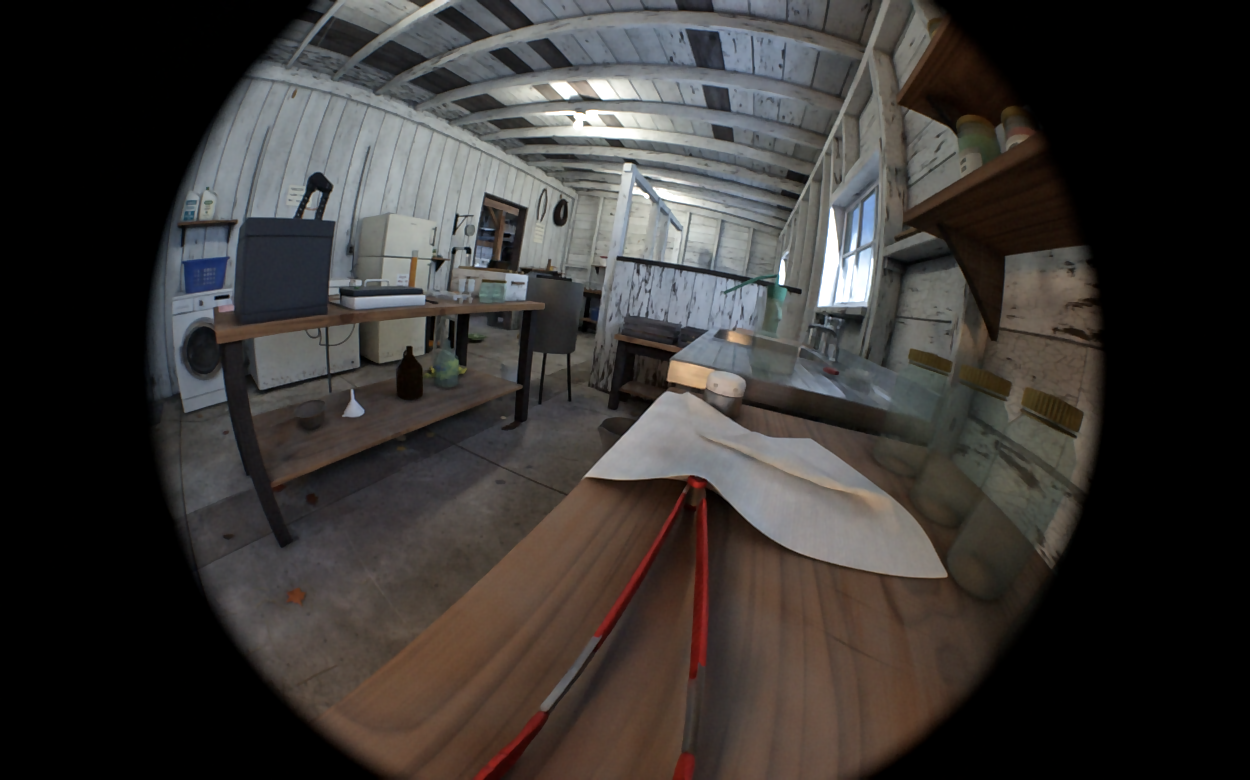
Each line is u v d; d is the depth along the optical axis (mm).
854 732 58
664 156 3552
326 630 481
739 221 5584
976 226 277
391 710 57
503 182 4482
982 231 277
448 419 2097
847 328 1506
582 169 5068
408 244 2702
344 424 1185
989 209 216
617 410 2855
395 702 62
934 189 637
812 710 81
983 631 77
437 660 94
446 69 1911
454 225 3885
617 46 1591
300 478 1040
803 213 3101
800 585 175
